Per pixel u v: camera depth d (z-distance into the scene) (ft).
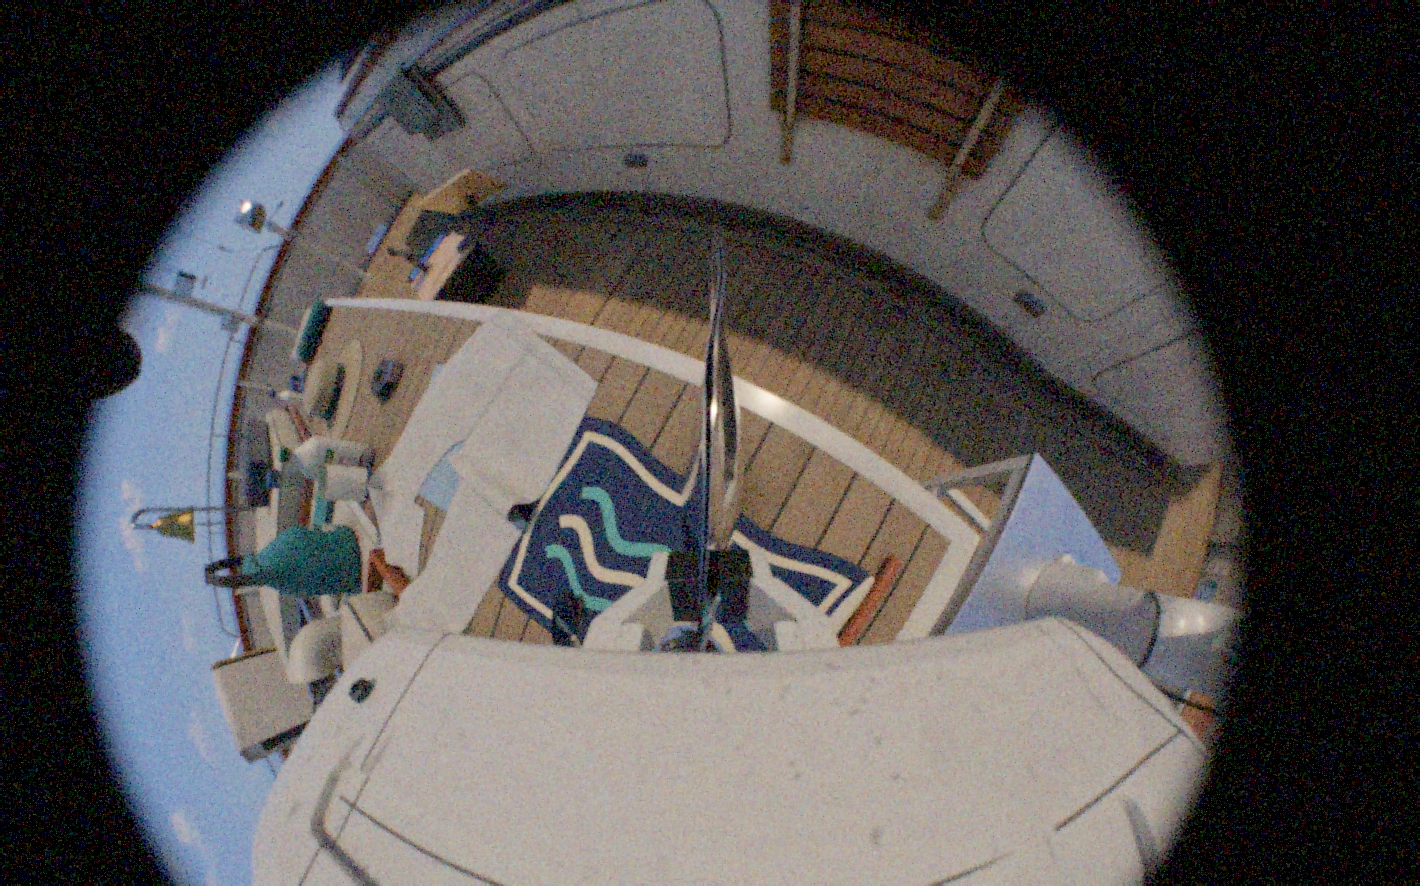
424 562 1.405
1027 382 1.702
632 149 1.684
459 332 1.218
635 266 2.795
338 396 1.566
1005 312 1.328
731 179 1.772
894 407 2.295
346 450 1.296
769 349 2.565
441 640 0.194
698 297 2.670
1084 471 1.542
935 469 2.243
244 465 1.515
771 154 1.319
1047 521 0.844
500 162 1.981
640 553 1.055
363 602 1.258
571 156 1.878
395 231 4.298
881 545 0.840
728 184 1.851
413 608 1.315
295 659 1.211
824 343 2.403
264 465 1.606
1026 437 1.820
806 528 0.905
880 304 2.149
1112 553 1.436
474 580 1.285
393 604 1.415
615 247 2.817
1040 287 0.861
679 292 2.714
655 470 1.010
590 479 1.077
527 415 1.122
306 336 1.780
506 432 1.150
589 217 2.845
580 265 2.971
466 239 2.447
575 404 1.060
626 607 0.240
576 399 1.058
